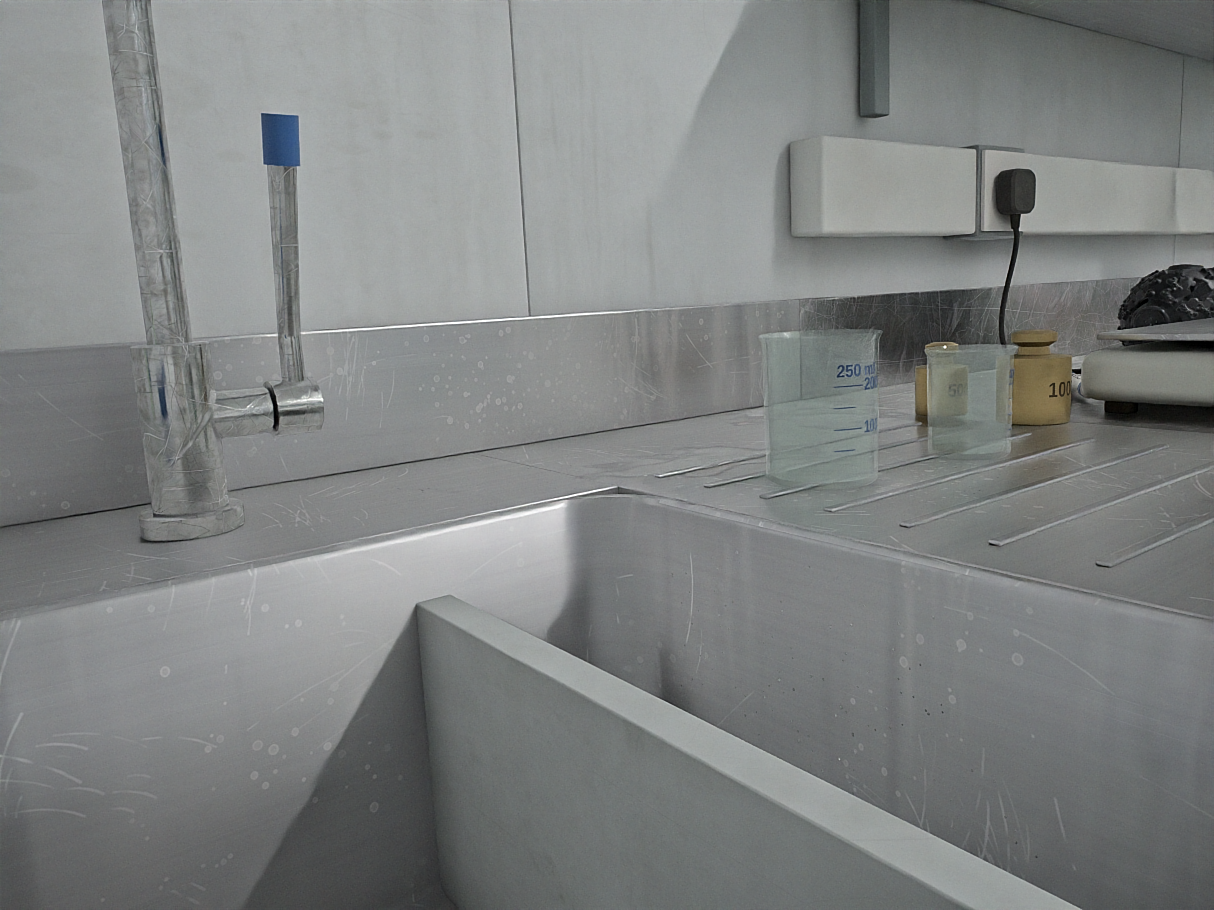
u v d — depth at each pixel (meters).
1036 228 1.085
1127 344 0.960
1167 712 0.302
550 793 0.380
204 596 0.404
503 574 0.496
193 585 0.402
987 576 0.351
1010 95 1.105
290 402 0.505
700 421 0.804
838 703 0.418
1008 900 0.222
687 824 0.306
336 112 0.627
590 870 0.362
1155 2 1.079
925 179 0.949
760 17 0.851
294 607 0.429
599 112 0.755
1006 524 0.422
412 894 0.482
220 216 0.590
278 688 0.428
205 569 0.416
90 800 0.385
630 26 0.765
